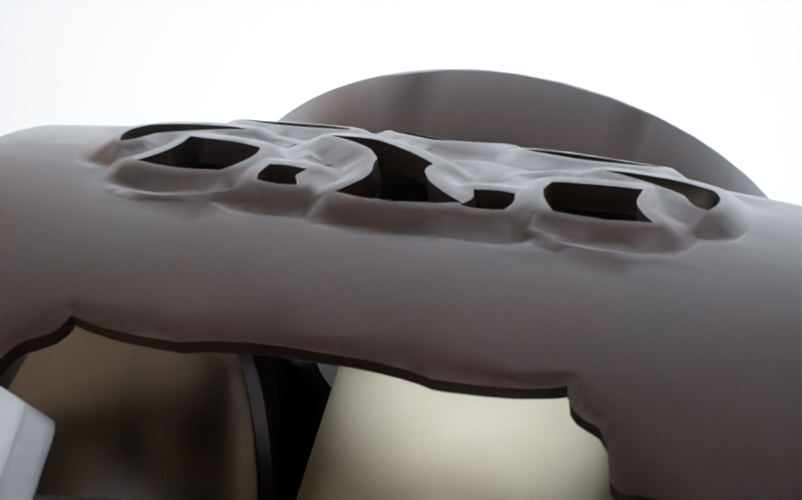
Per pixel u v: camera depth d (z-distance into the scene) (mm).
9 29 635
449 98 129
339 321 93
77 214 103
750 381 90
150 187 105
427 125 128
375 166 107
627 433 88
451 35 549
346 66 578
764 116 521
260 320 94
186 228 101
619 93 538
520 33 537
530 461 126
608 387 90
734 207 105
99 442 120
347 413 131
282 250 98
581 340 92
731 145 535
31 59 642
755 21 497
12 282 98
